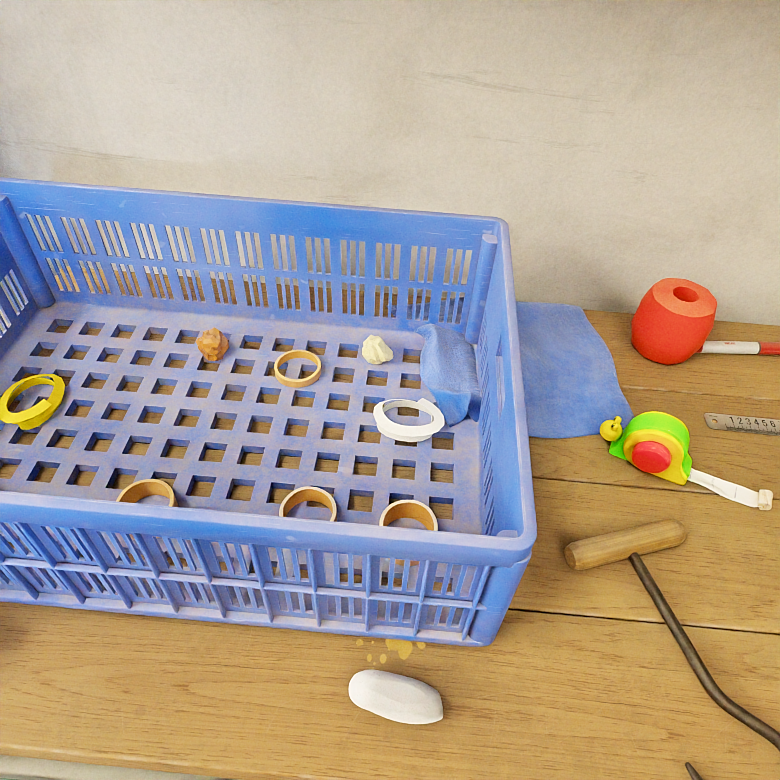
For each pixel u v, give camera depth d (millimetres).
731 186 796
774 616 582
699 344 784
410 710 486
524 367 785
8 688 511
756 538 639
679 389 783
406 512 616
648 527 611
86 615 555
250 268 758
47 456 657
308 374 773
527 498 435
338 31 698
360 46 708
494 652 548
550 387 774
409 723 493
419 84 734
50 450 662
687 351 781
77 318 808
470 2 667
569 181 809
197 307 813
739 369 813
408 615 555
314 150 805
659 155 774
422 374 758
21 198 710
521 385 511
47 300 808
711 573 610
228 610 539
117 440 675
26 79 767
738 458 710
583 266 905
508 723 509
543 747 498
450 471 681
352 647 546
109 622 552
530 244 884
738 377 802
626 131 755
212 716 503
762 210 817
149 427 689
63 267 781
